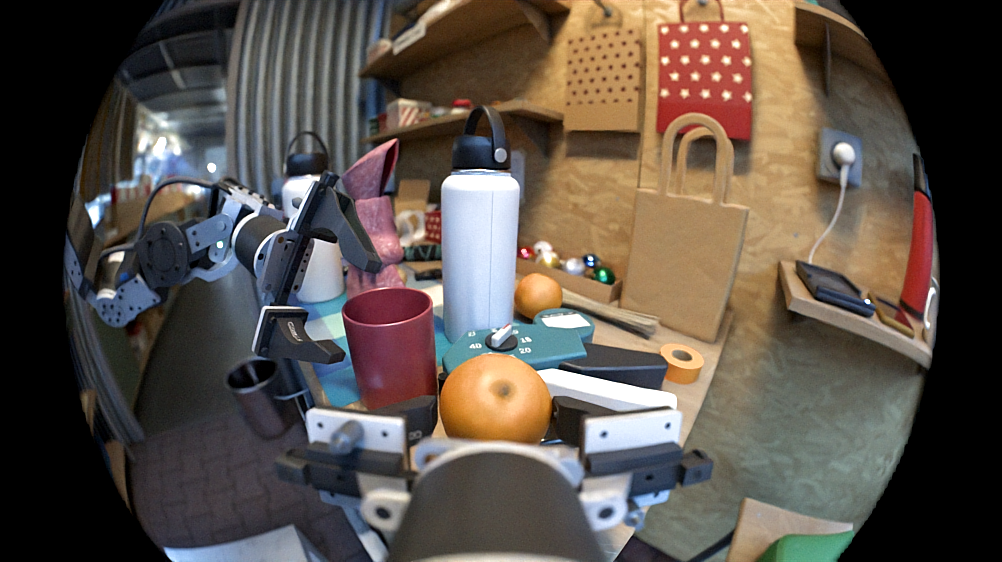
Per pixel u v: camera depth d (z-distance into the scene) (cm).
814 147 32.2
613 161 61.9
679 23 39.8
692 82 42.6
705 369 32.8
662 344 38.8
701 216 36.3
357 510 31.4
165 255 18.8
